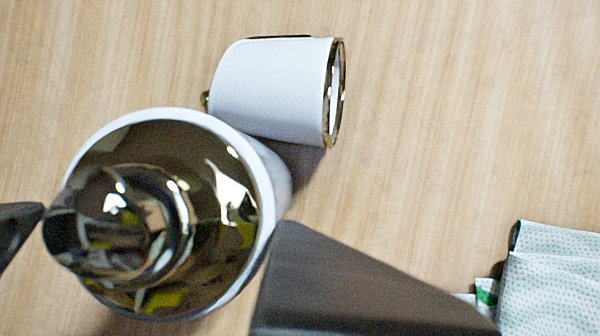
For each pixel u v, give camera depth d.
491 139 0.245
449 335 0.054
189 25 0.250
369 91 0.247
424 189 0.246
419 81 0.246
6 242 0.100
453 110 0.246
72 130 0.252
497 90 0.245
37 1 0.252
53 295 0.253
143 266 0.082
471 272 0.246
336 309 0.057
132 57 0.251
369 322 0.055
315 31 0.248
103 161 0.110
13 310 0.253
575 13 0.244
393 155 0.247
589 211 0.244
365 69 0.247
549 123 0.244
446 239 0.246
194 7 0.250
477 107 0.245
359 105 0.247
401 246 0.247
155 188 0.097
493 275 0.245
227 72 0.209
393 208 0.247
